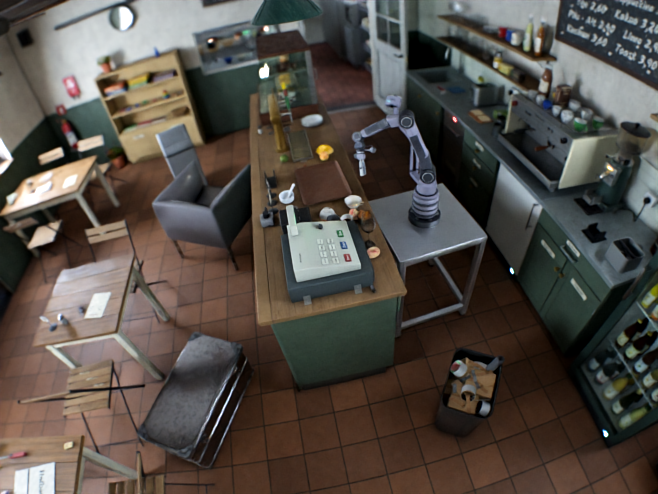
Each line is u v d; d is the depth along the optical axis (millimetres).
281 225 2061
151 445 2203
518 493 1759
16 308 3263
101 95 4247
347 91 6002
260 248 2119
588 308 1909
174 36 4201
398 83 4437
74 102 4444
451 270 3013
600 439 1863
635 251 1691
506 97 3183
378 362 2310
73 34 3800
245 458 2118
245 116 5254
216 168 4642
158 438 1909
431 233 2153
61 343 2006
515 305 2684
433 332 2624
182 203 2907
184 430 1940
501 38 2764
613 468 1717
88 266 2456
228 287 3162
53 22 3606
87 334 2007
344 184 2461
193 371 2220
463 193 3415
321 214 2220
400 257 2047
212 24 4208
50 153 4094
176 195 3106
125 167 5107
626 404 1721
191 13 4044
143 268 3462
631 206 2016
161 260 3512
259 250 2108
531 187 2282
